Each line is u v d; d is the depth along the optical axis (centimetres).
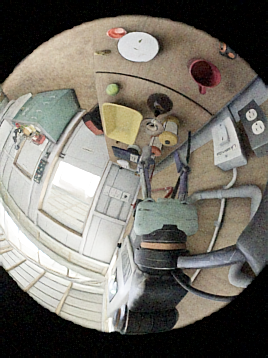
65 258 103.1
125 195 133.1
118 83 27.7
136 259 5.4
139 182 144.6
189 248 19.2
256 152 7.4
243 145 11.8
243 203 10.2
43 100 83.0
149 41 5.3
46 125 92.3
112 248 119.1
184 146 59.7
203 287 6.6
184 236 5.8
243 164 11.8
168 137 34.5
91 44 27.5
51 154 131.9
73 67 59.2
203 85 13.0
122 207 133.5
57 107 94.5
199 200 24.7
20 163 117.2
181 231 5.9
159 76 21.0
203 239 16.6
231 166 14.8
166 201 8.0
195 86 19.0
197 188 27.6
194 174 31.6
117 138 61.9
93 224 123.2
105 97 36.3
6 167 98.9
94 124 120.8
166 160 87.5
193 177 31.7
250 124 7.3
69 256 102.1
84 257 103.4
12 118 66.8
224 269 6.2
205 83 13.1
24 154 122.9
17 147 89.9
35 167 116.6
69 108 121.5
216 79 9.6
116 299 13.4
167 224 6.4
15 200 96.2
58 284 58.3
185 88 21.7
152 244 5.7
